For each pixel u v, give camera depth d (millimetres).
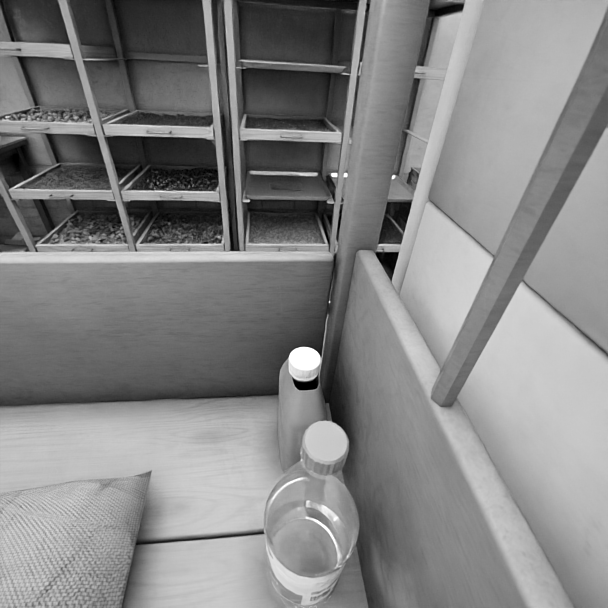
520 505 269
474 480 195
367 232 414
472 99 322
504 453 287
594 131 127
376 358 355
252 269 458
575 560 220
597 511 205
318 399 416
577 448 219
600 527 203
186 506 476
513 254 162
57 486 397
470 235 336
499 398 292
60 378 553
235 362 569
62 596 314
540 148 244
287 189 1862
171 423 582
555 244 233
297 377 419
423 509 251
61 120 1504
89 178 1788
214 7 1615
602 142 199
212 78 1356
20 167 1897
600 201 201
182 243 1879
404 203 2242
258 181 1970
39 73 1704
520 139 263
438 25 1742
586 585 212
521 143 262
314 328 538
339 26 1668
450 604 215
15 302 454
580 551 217
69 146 1926
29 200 2089
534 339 253
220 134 1488
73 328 491
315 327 537
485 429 312
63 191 1577
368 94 324
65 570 328
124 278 447
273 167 2114
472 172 325
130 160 2005
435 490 233
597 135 128
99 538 366
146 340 519
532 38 249
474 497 190
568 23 218
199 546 438
